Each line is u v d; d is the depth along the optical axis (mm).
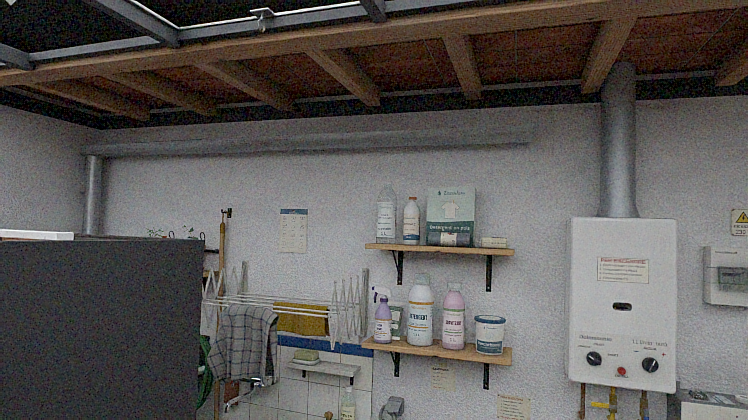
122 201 2500
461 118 1906
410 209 1794
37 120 2243
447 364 1869
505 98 1843
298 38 1273
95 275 926
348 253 2041
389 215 1826
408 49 1540
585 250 1541
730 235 1573
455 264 1882
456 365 1858
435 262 1909
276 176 2187
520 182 1815
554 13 1077
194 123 2354
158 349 1088
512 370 1785
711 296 1522
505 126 1711
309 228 2112
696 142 1622
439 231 1786
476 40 1449
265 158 2211
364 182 2035
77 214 2462
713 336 1573
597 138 1730
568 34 1380
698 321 1590
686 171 1626
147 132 2469
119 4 1176
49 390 838
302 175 2138
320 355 2047
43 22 1342
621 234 1507
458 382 1851
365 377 1972
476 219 1864
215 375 1745
